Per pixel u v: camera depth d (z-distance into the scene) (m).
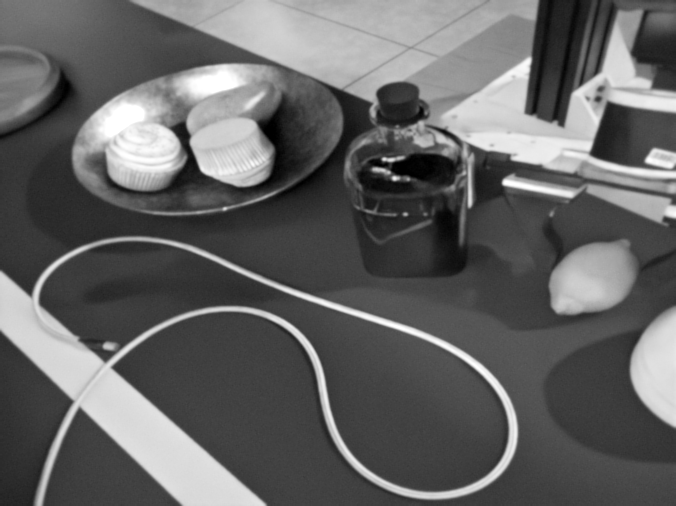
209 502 0.410
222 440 0.436
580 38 0.751
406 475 0.406
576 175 0.431
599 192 0.816
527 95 0.878
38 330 0.512
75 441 0.448
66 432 0.453
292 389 0.453
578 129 0.867
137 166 0.550
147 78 0.714
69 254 0.555
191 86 0.641
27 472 0.438
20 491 0.430
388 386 0.446
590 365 0.438
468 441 0.415
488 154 0.452
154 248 0.553
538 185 0.428
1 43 0.799
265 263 0.528
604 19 0.751
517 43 1.031
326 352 0.469
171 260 0.542
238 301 0.507
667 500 0.379
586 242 0.502
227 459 0.427
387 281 0.502
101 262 0.550
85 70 0.738
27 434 0.456
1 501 0.427
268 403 0.449
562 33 0.761
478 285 0.489
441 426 0.423
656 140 0.381
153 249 0.552
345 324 0.482
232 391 0.458
